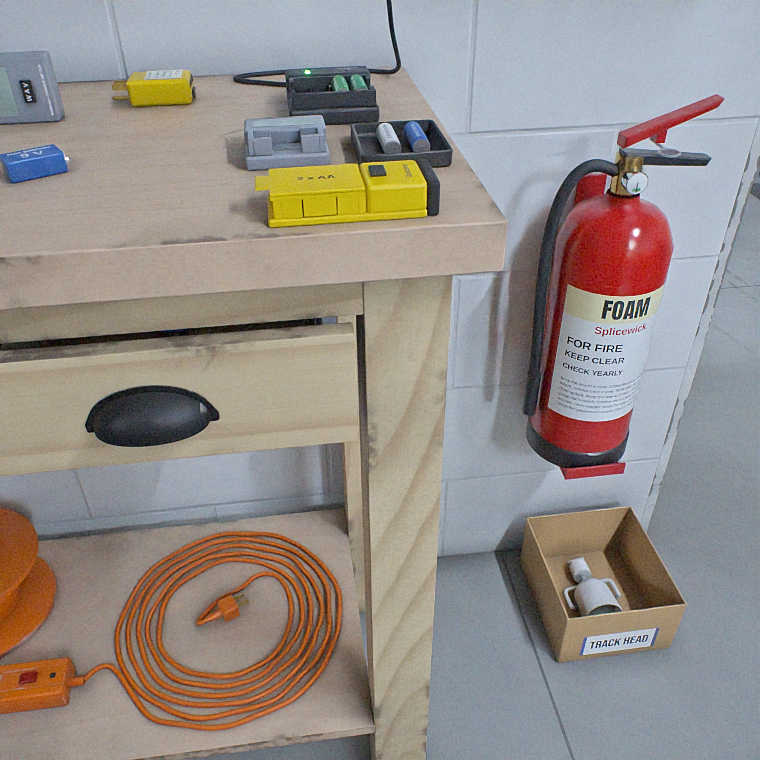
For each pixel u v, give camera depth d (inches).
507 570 54.40
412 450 26.12
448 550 55.13
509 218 39.55
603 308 36.00
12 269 18.88
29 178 22.75
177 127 26.97
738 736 44.15
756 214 105.28
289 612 42.11
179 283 19.75
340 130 26.46
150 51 32.36
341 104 26.57
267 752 43.70
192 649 40.49
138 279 19.52
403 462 26.41
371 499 27.30
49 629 41.63
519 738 44.20
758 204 108.14
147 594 43.26
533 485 52.20
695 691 46.51
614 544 55.35
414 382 24.33
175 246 19.12
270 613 42.32
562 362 38.92
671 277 43.26
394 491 27.22
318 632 41.06
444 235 19.98
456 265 20.59
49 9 30.89
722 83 36.75
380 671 34.07
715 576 53.73
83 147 25.29
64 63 32.17
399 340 23.25
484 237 20.19
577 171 34.15
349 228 19.72
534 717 45.25
